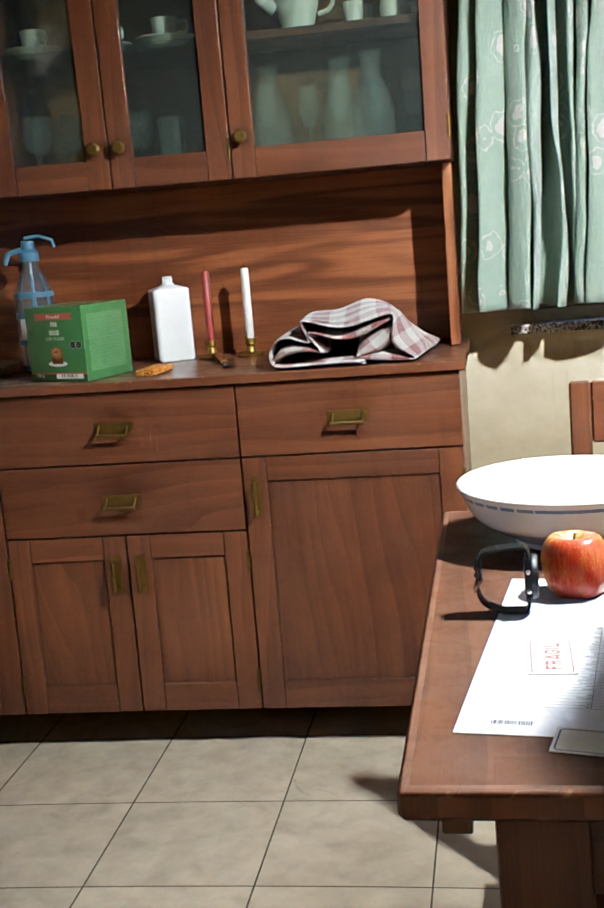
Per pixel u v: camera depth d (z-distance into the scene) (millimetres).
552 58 2765
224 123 2830
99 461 2825
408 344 2700
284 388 2727
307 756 2843
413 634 2794
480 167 2830
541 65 2874
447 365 2648
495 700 1117
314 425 2732
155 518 2830
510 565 1531
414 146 2775
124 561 2861
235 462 2776
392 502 2744
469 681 1169
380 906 2217
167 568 2855
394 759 2791
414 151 2777
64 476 2844
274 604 2824
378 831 2478
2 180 2933
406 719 3002
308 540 2790
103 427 2806
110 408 2797
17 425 2838
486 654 1232
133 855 2469
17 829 2624
